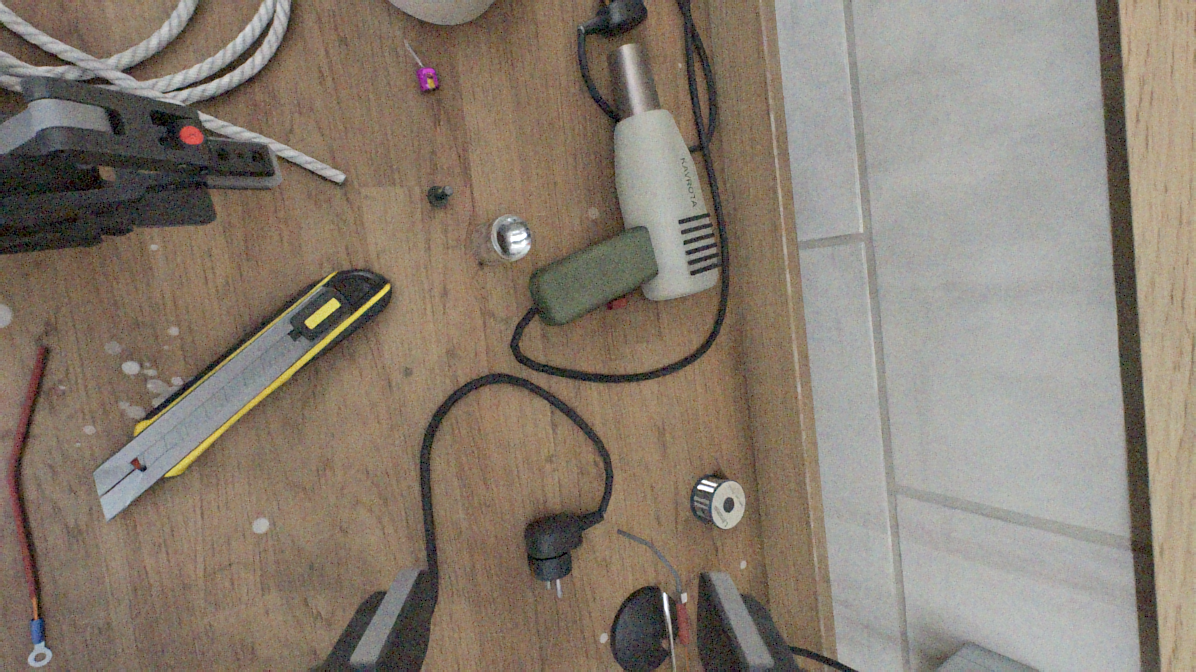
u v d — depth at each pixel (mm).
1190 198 361
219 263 388
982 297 491
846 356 604
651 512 576
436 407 464
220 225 388
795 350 588
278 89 407
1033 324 463
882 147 545
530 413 507
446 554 466
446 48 472
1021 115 451
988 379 495
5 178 199
